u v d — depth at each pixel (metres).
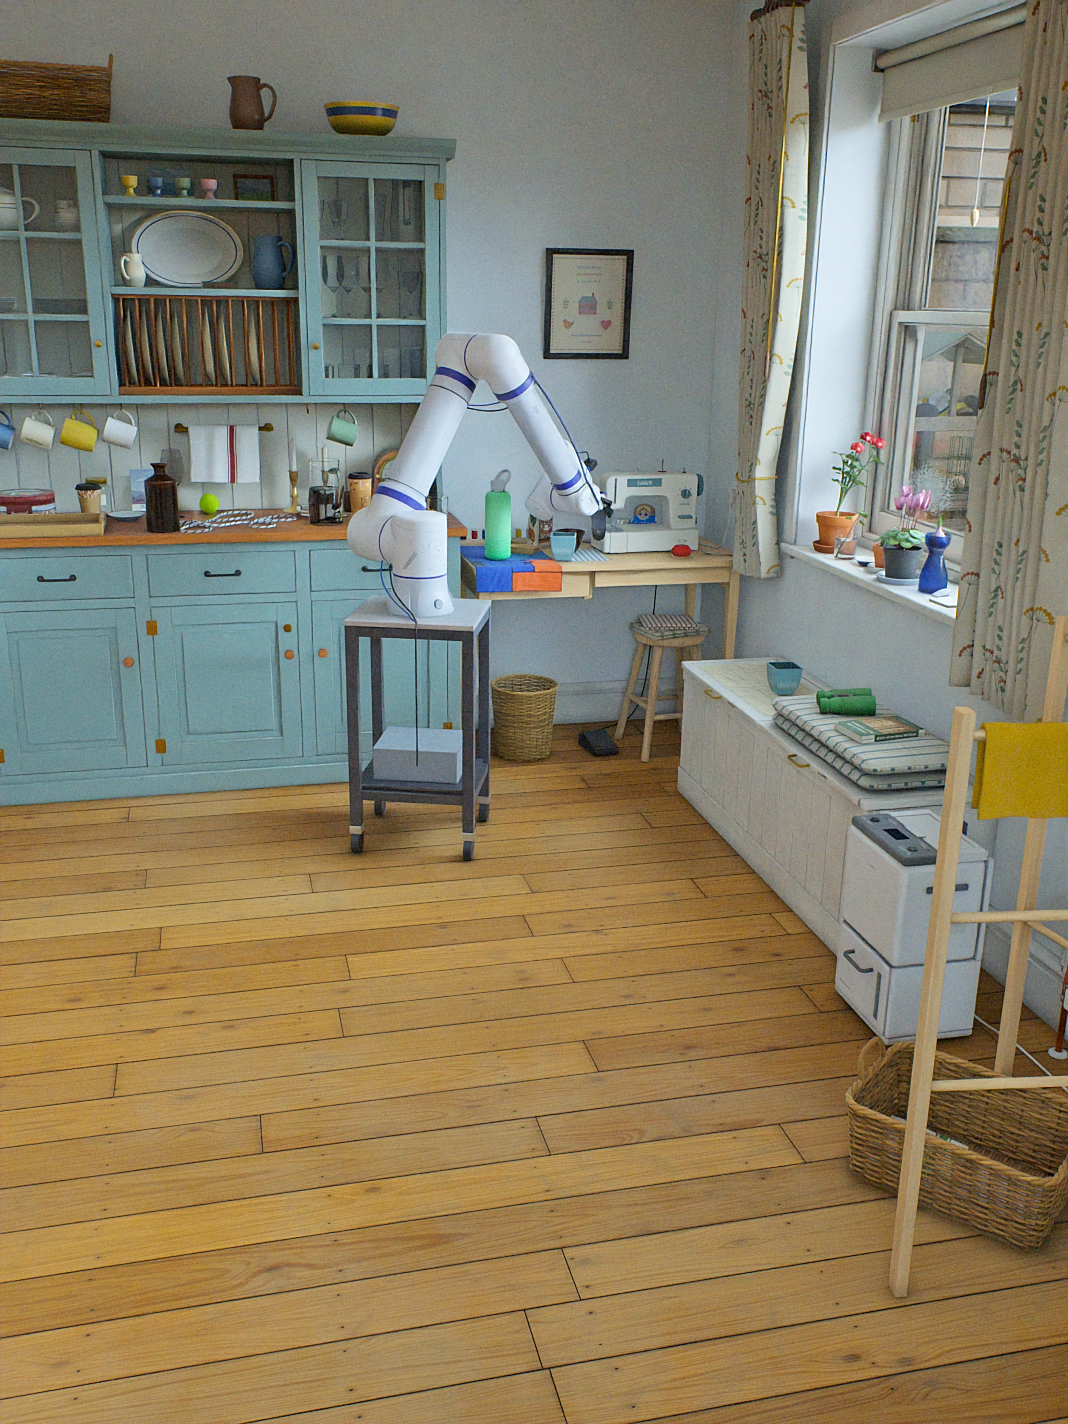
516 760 4.727
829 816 3.352
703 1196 2.452
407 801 3.854
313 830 4.093
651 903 3.632
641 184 4.633
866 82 3.888
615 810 4.288
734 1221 2.389
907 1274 2.200
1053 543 2.751
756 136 4.047
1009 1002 2.738
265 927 3.463
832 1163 2.552
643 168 4.618
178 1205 2.409
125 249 4.275
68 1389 2.007
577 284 4.668
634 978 3.230
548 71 4.451
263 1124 2.644
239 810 4.243
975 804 1.983
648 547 4.675
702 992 3.170
